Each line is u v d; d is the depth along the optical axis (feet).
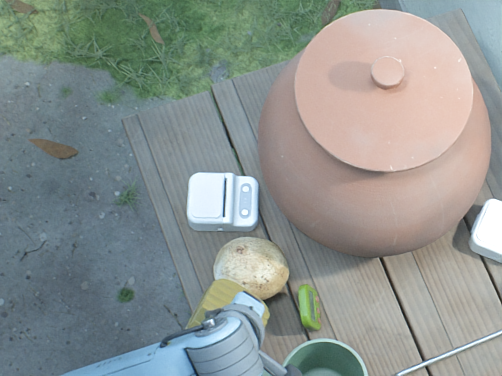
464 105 5.177
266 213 6.040
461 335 5.934
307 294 5.729
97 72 8.898
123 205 8.551
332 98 5.086
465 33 6.553
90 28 9.020
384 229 5.344
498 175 6.271
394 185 5.221
